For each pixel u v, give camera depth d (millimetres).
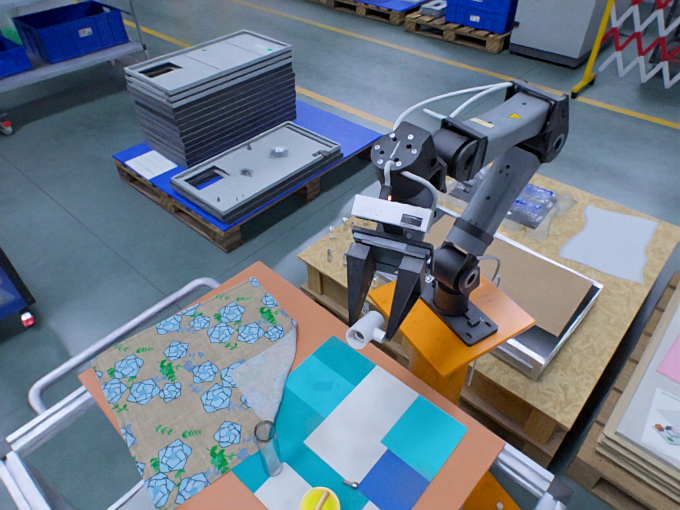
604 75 3872
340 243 1918
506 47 4362
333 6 5240
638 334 1945
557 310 1531
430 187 558
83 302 2099
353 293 582
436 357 849
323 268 1813
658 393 1460
